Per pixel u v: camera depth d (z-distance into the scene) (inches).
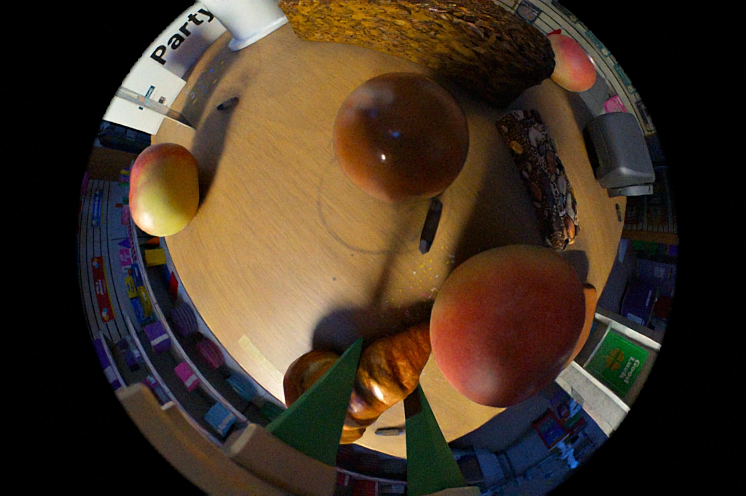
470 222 3.91
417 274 4.08
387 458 32.93
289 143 3.93
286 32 3.38
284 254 4.19
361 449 32.39
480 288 2.05
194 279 4.50
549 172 2.95
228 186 4.10
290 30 3.36
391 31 2.44
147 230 2.14
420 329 3.66
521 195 3.77
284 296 4.29
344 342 4.33
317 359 3.65
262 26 2.75
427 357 3.41
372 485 18.95
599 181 2.91
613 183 2.06
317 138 3.89
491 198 3.83
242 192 4.10
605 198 3.37
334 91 3.74
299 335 4.38
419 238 4.01
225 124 3.92
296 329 4.37
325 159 3.93
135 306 13.91
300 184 4.01
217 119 3.90
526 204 3.78
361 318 4.24
